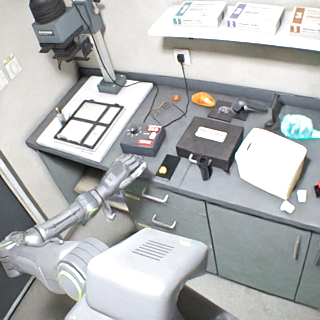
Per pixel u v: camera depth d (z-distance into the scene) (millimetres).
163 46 1733
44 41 1515
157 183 1470
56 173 2131
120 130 1726
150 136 1549
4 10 1622
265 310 1759
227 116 1611
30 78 1873
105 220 2464
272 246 1402
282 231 1293
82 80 2177
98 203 1244
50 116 1998
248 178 1318
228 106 1656
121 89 1946
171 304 318
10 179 1874
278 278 1571
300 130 1436
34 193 2057
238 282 1914
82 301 569
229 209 1373
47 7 1379
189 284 1987
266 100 1616
